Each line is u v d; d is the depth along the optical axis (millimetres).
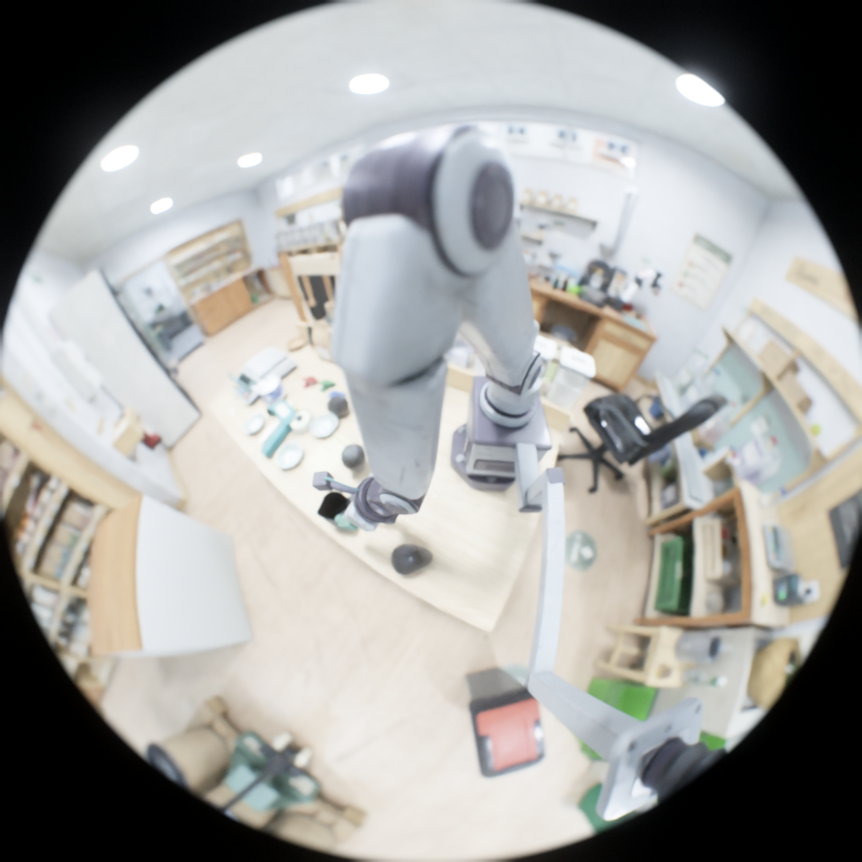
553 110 687
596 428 1221
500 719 384
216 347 2972
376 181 52
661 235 1097
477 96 718
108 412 748
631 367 1793
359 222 67
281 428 660
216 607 698
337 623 950
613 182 1010
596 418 1225
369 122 1189
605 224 1380
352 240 69
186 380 2414
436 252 68
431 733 552
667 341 1769
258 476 1508
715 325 1191
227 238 2642
